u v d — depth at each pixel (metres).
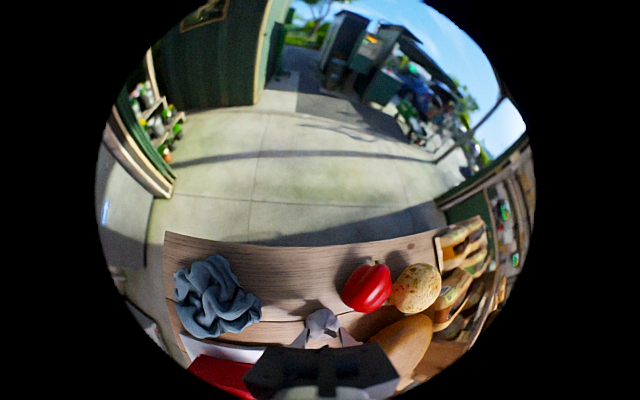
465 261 0.313
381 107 2.549
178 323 0.084
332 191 1.281
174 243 0.158
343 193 1.305
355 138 1.747
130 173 0.381
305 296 0.194
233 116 1.375
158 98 0.677
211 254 0.179
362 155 1.628
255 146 1.268
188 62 0.638
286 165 1.267
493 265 0.248
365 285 0.169
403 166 1.831
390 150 1.900
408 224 1.382
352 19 1.253
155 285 0.425
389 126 2.324
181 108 1.185
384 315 0.200
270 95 1.753
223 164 1.094
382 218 1.310
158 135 0.771
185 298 0.116
